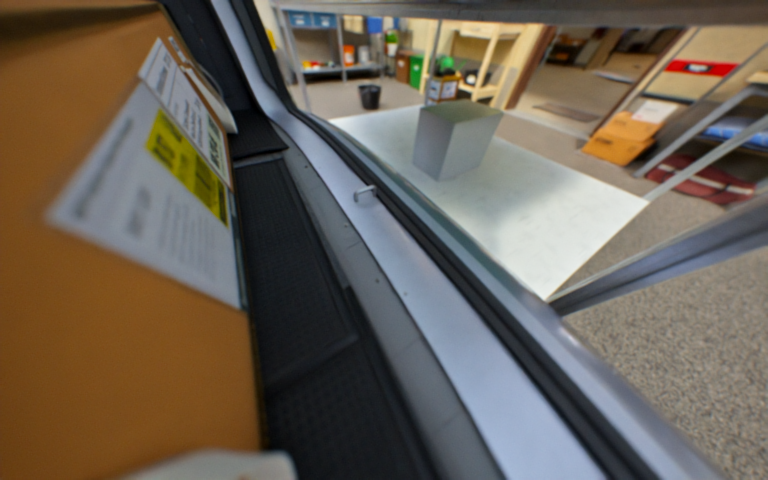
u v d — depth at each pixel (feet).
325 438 0.498
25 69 0.322
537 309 0.806
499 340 0.634
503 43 7.737
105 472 0.218
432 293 0.724
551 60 19.307
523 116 8.251
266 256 0.852
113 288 0.293
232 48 1.679
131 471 0.236
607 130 5.551
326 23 9.222
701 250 0.714
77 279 0.260
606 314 2.704
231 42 1.620
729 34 4.429
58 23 0.427
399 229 0.944
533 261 2.356
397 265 0.797
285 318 0.670
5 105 0.275
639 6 0.637
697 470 0.541
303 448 0.486
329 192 1.143
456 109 3.076
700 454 0.580
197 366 0.373
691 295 2.953
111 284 0.293
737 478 1.810
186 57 1.365
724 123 4.357
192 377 0.354
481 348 0.611
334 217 1.004
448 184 3.399
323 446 0.489
